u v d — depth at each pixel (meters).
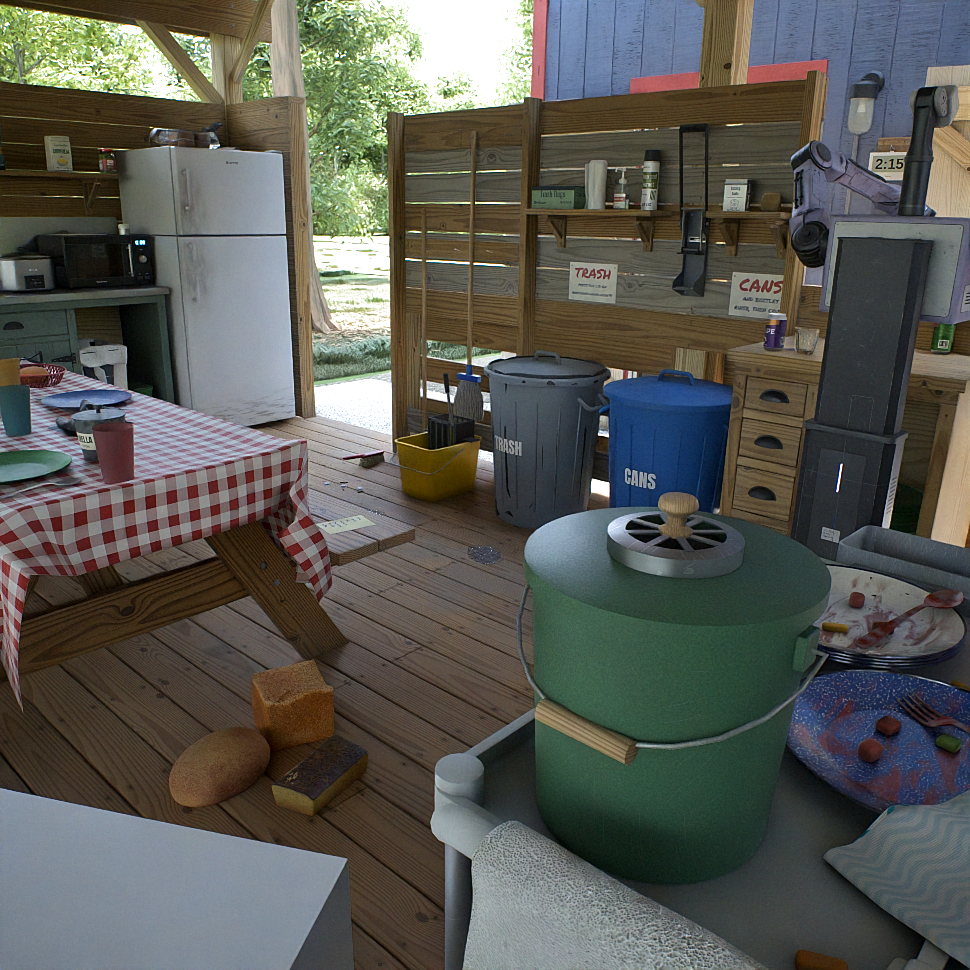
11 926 0.841
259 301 5.069
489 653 2.624
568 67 5.093
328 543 2.311
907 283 1.871
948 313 1.926
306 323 5.429
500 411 3.566
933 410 2.915
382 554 3.377
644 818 0.602
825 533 2.120
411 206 4.417
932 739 0.800
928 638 0.961
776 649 0.562
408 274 4.547
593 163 3.471
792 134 3.021
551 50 5.146
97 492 1.680
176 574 2.191
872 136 4.032
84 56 19.968
